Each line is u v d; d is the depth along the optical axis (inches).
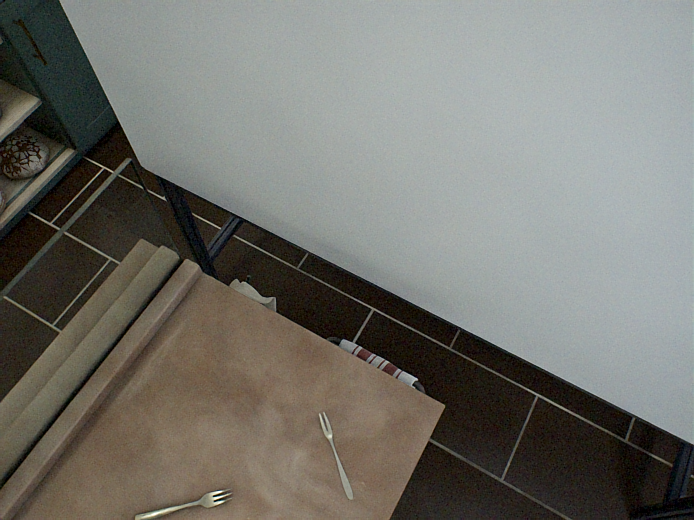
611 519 67.33
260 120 38.27
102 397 37.36
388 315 79.03
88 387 36.98
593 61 22.79
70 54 77.96
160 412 37.45
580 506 67.96
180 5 32.97
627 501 68.25
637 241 29.50
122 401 37.76
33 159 83.38
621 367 40.04
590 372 42.82
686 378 37.10
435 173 33.38
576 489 68.82
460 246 38.16
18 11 68.15
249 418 37.31
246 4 30.16
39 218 85.86
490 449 70.88
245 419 37.28
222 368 38.84
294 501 35.03
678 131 23.36
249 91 36.27
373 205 39.58
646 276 31.27
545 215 31.46
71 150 87.25
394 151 33.68
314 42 29.85
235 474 35.72
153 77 40.84
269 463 36.04
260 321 40.43
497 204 32.78
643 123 23.87
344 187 39.62
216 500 35.02
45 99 78.26
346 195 40.33
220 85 37.37
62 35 75.46
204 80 37.85
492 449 70.88
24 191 83.74
